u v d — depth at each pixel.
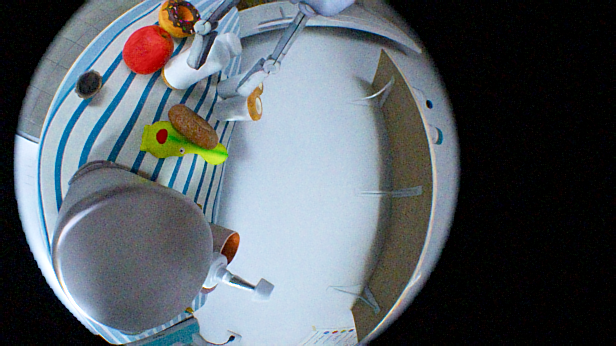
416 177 0.115
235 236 0.265
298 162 0.403
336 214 0.310
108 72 0.086
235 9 0.294
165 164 0.191
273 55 0.067
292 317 0.239
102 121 0.099
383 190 0.241
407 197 0.143
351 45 0.352
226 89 0.266
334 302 0.199
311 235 0.328
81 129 0.076
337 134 0.358
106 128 0.106
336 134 0.360
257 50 0.634
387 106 0.231
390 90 0.185
